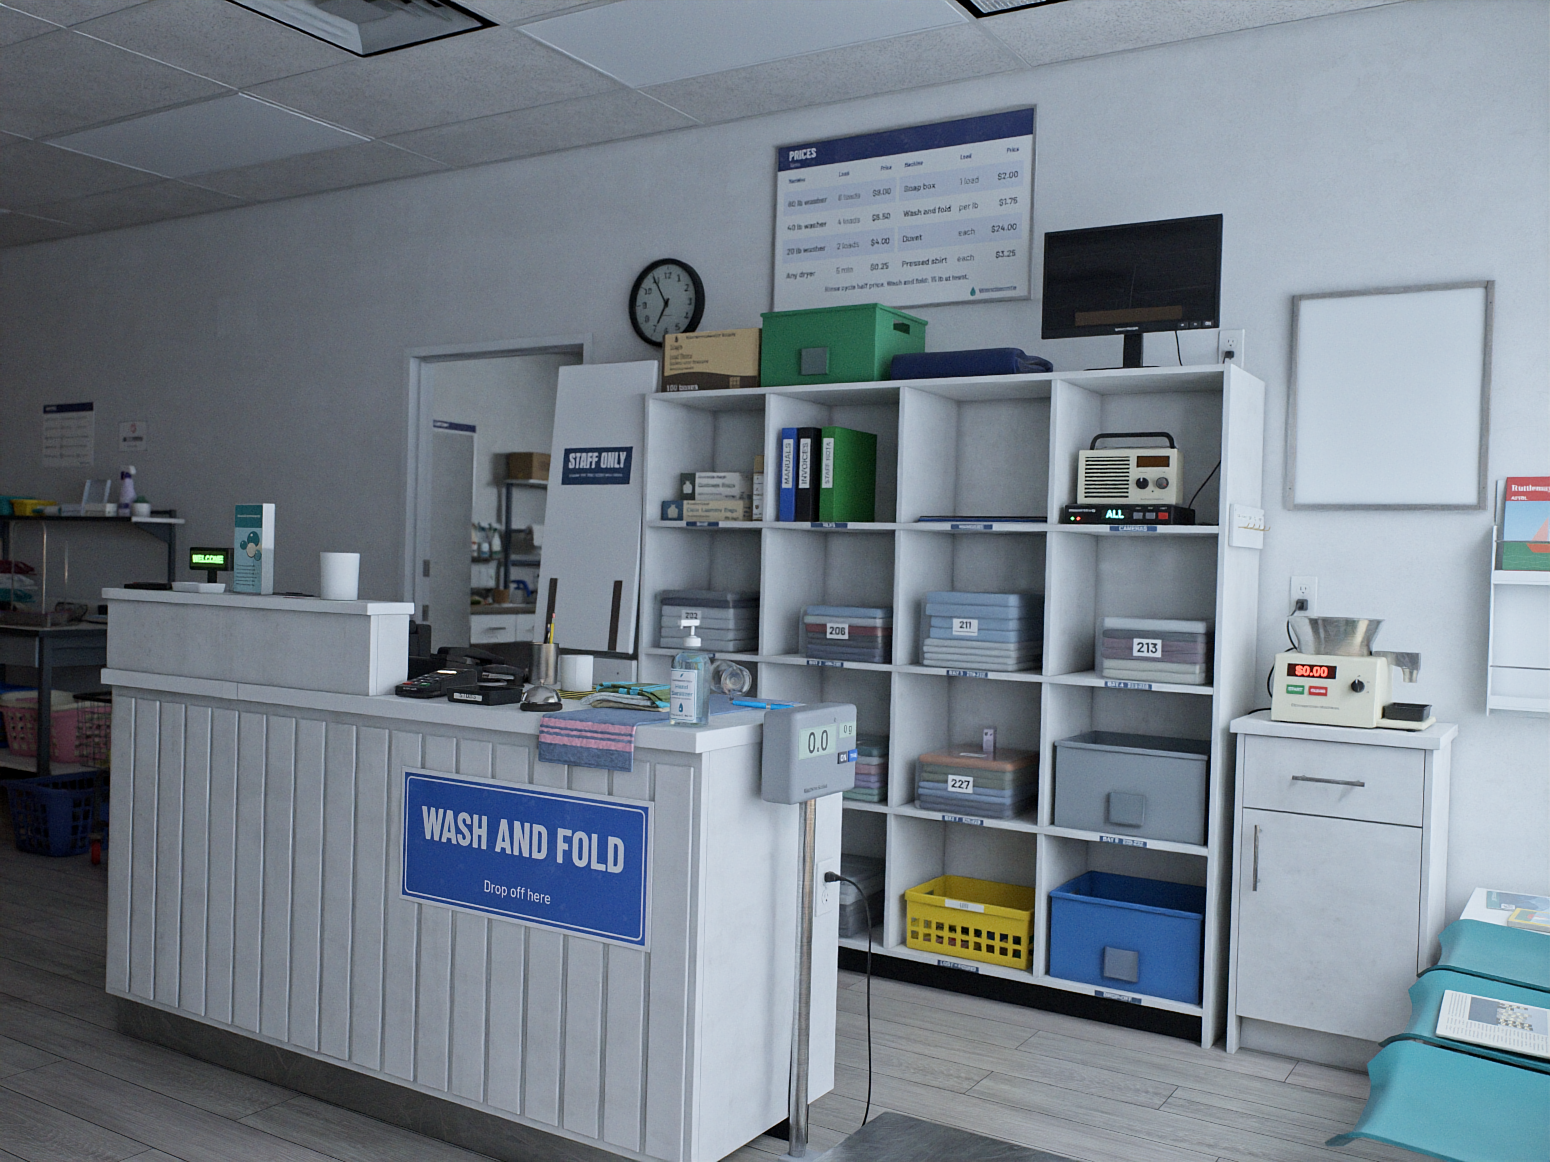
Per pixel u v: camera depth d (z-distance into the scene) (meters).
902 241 4.480
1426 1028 2.440
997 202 4.306
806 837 2.688
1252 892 3.523
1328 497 3.788
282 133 5.119
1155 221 3.769
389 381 5.747
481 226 5.474
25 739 6.485
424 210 5.642
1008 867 4.274
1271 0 3.701
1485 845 3.594
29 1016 3.569
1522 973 2.838
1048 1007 3.846
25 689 6.591
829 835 2.920
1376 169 3.737
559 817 2.670
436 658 3.263
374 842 2.948
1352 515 3.767
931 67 4.267
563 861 2.665
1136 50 4.073
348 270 5.880
